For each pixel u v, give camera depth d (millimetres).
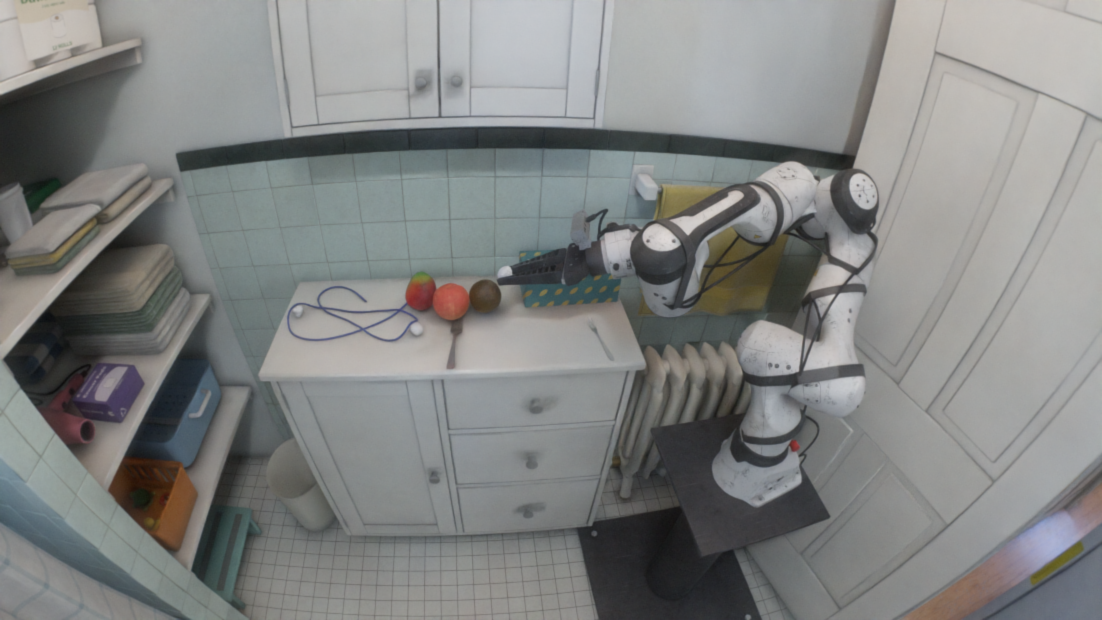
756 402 829
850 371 702
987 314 640
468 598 1308
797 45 949
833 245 795
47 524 534
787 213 763
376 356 969
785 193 759
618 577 1371
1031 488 552
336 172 1036
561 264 865
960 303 694
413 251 1189
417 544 1446
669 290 724
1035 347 552
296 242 1130
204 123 911
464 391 1001
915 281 790
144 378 900
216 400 1295
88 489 594
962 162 638
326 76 764
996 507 622
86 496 585
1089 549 601
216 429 1251
